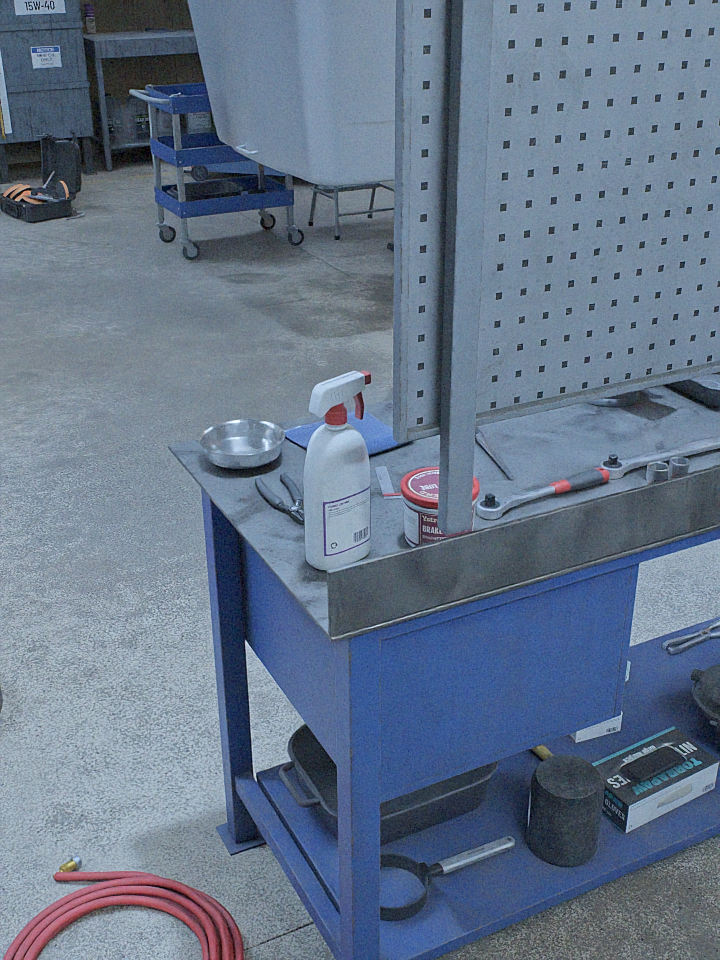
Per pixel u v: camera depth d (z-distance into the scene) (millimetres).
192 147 6553
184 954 2134
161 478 3920
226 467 1921
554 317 1514
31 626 3114
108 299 5724
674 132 1481
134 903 2221
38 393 4615
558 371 1556
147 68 8984
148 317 5468
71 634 3079
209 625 3114
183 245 6326
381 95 4204
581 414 2145
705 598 3223
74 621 3135
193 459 1978
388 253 6460
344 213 6698
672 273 1579
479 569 1568
